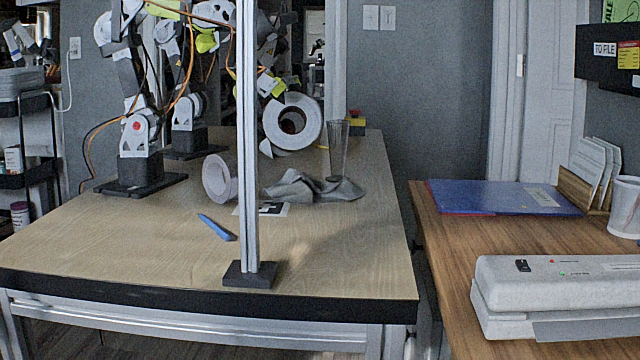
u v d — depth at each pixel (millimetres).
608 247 784
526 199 1029
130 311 642
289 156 1352
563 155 2095
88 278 626
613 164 975
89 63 2513
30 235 761
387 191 1037
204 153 1348
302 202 952
